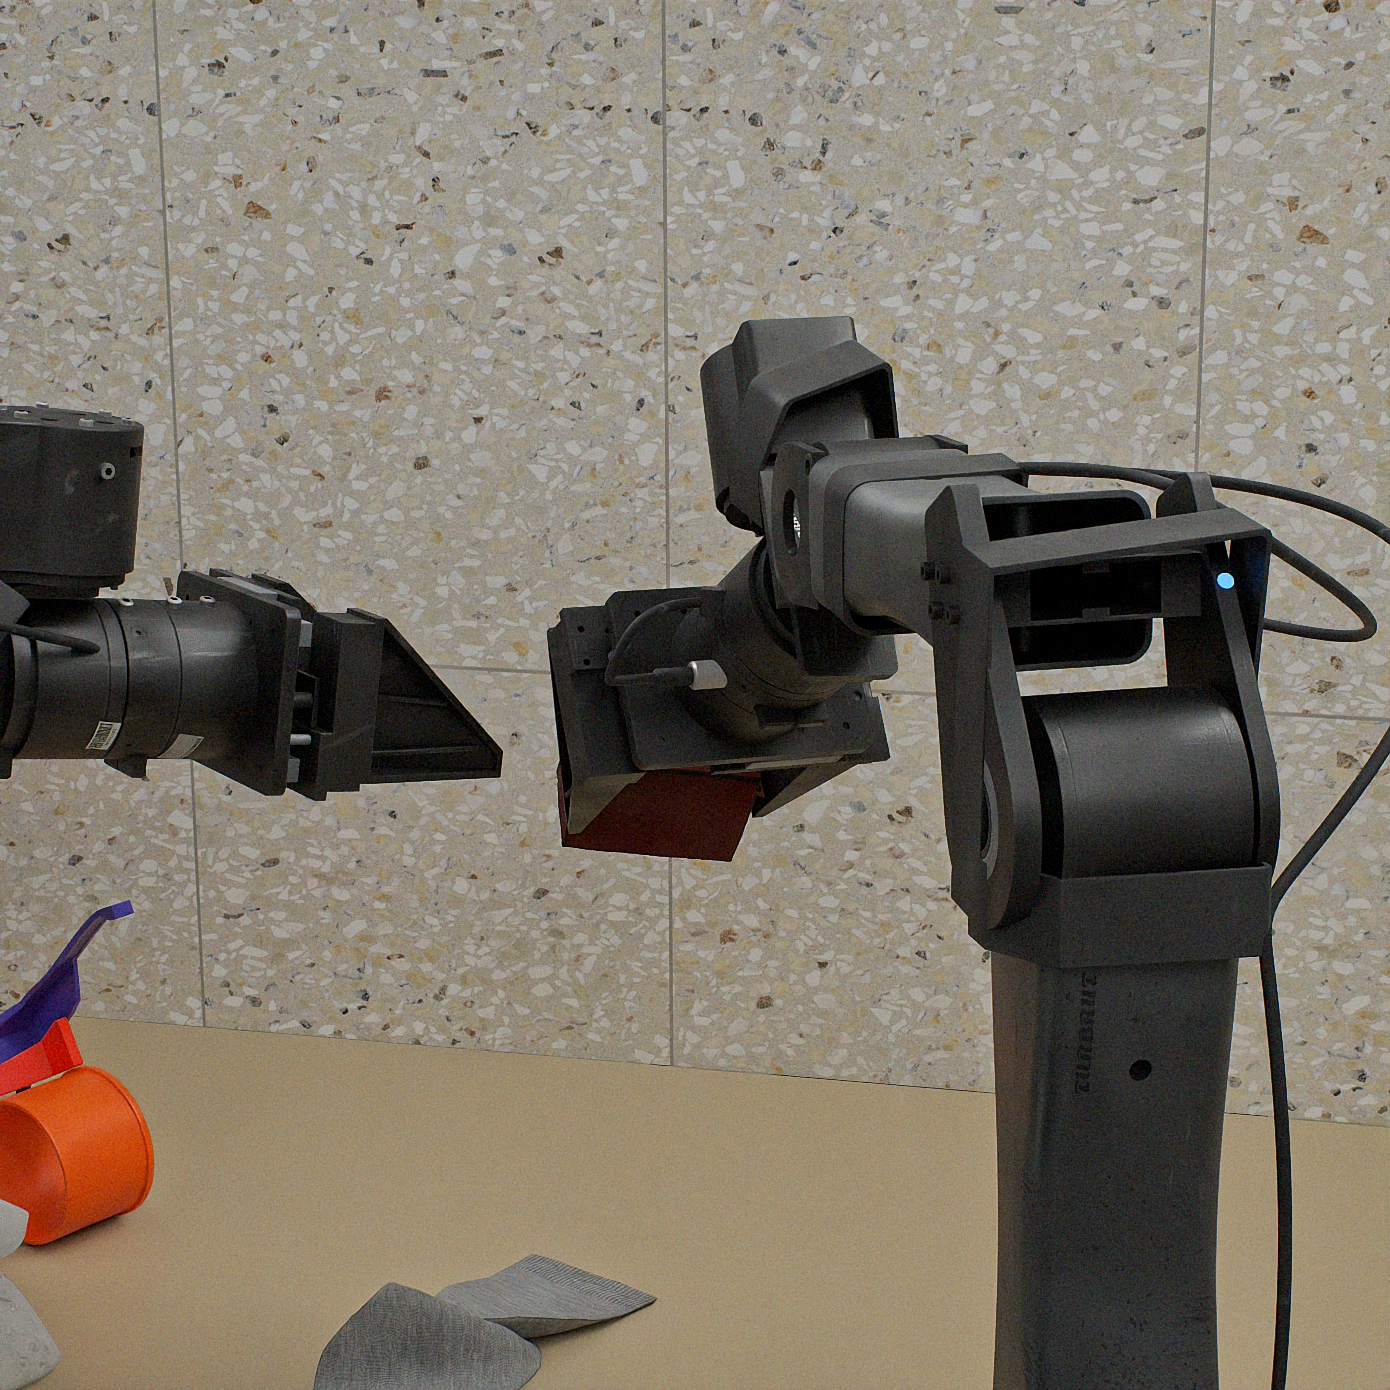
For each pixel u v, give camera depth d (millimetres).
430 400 1779
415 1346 1470
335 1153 1732
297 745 1244
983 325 1697
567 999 1855
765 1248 1615
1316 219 1643
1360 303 1649
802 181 1699
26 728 1197
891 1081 1822
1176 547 884
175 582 1844
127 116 1777
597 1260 1602
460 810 1840
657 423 1752
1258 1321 1534
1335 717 1708
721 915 1819
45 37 1776
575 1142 1745
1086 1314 924
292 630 1219
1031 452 1709
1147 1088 907
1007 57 1658
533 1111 1787
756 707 1237
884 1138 1748
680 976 1835
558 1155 1728
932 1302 1555
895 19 1666
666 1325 1533
